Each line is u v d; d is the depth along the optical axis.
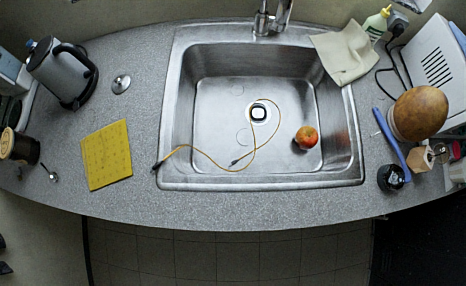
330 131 0.583
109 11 0.466
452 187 0.433
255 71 0.671
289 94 0.685
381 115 0.474
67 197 0.434
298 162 0.632
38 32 0.419
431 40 0.361
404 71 0.534
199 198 0.442
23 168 0.448
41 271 0.631
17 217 0.569
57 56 0.339
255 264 1.217
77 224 1.128
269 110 0.669
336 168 0.513
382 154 0.464
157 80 0.510
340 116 0.522
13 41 0.380
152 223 0.427
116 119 0.486
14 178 0.438
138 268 1.192
